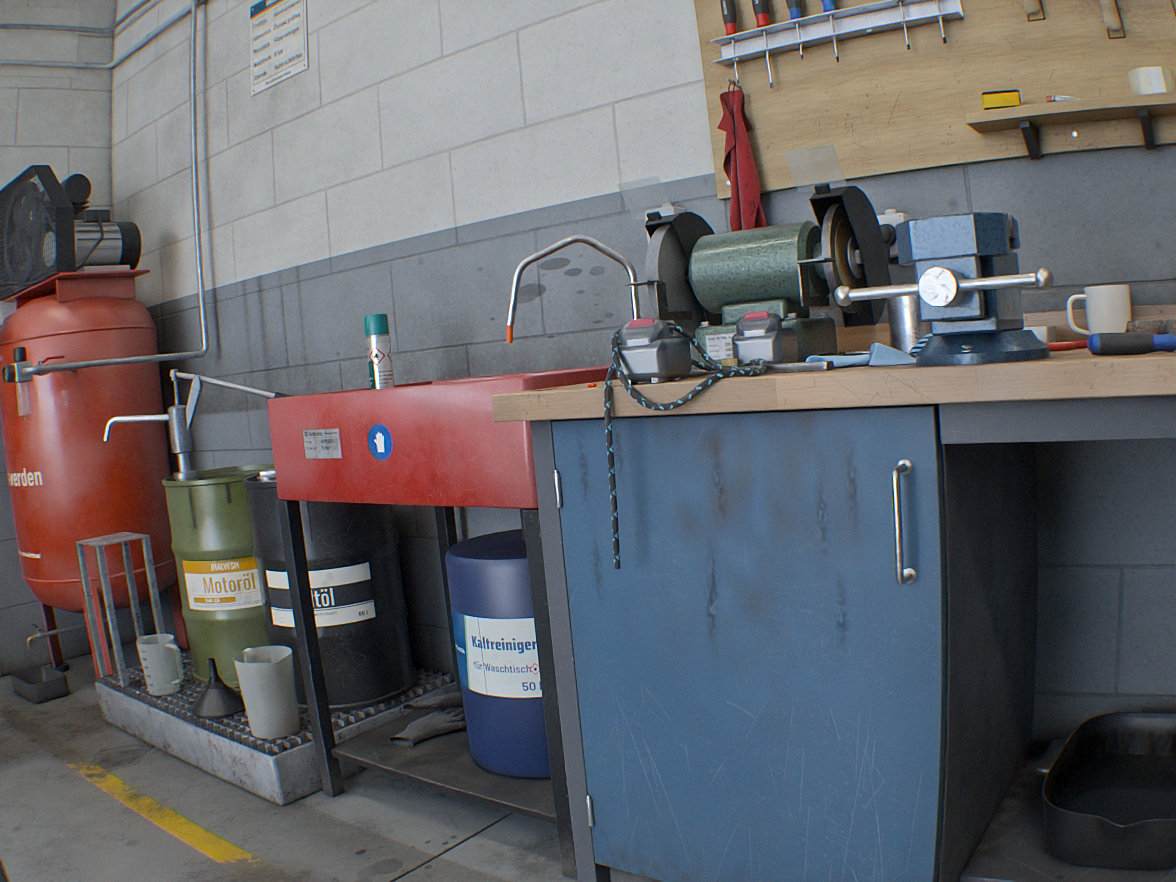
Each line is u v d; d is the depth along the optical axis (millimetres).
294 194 2745
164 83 3172
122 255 2929
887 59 1653
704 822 1308
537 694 1827
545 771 1842
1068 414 961
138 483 2928
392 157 2477
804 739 1198
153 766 2255
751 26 1807
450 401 1674
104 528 2830
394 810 1992
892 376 1036
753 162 1810
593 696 1401
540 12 2133
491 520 2413
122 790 2089
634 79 2008
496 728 1864
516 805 1737
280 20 2714
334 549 2246
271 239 2835
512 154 2233
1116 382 885
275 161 2788
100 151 3423
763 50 1757
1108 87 1410
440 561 2543
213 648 2492
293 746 2098
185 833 1870
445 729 2121
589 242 1922
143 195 3315
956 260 957
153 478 2997
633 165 2039
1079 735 1408
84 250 2807
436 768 1939
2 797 1975
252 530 2331
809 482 1157
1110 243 1473
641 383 1303
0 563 3081
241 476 2471
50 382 2744
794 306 1524
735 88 1850
